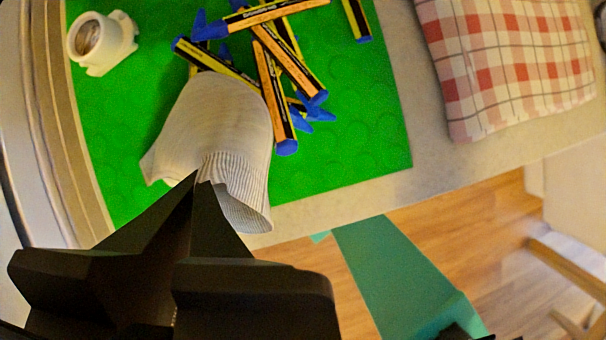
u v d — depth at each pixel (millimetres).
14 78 173
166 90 216
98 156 219
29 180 191
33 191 194
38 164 209
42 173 213
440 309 304
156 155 171
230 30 169
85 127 212
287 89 229
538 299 1552
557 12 235
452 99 235
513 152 269
